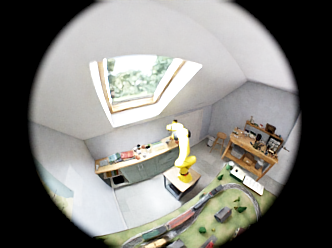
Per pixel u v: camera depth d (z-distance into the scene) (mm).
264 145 935
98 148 1125
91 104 435
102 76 426
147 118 1336
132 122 1224
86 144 973
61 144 364
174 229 266
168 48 311
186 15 132
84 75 224
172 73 746
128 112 1128
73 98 277
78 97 302
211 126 2708
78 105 351
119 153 1385
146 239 169
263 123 1052
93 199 436
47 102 136
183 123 2005
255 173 891
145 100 1151
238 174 593
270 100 785
